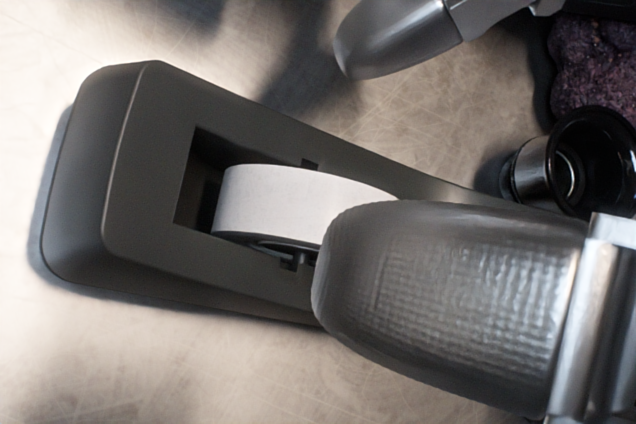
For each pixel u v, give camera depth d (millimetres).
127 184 227
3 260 274
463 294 104
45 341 277
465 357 104
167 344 292
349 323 111
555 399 101
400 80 333
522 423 341
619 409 111
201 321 296
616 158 321
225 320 300
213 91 246
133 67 235
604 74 330
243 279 252
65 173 250
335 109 322
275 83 314
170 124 236
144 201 231
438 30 234
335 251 114
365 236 111
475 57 347
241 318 302
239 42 310
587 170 335
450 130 340
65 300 280
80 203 235
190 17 304
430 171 335
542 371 101
